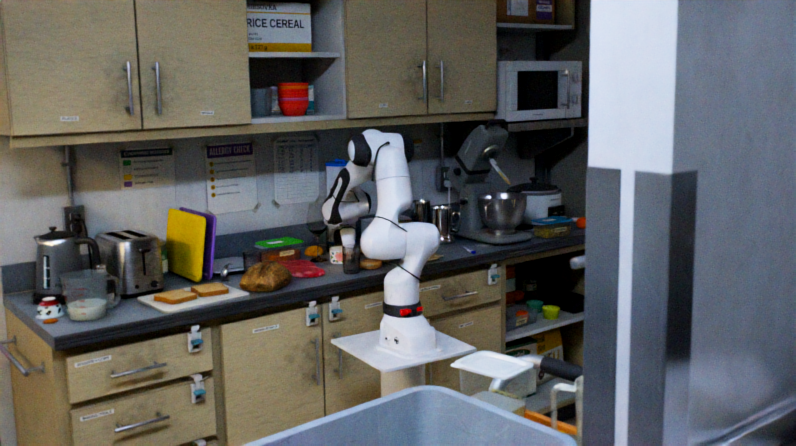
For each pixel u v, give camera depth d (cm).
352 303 297.1
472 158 358.6
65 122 255.4
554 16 401.8
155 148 308.6
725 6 96.8
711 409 104.9
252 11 306.1
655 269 96.9
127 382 248.9
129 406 250.2
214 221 289.1
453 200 403.1
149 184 308.6
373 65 323.7
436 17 340.3
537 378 397.7
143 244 273.4
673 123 93.1
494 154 360.9
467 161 361.7
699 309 100.6
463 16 349.2
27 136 250.8
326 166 343.8
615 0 97.5
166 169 312.1
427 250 255.8
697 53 94.4
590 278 104.8
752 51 101.4
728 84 99.0
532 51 425.0
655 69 94.2
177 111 277.0
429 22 338.4
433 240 256.1
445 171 392.5
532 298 416.2
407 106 336.3
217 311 261.4
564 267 414.0
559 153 430.6
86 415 242.4
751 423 111.6
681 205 95.6
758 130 104.3
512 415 144.8
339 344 263.6
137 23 265.5
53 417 243.1
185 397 261.1
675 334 97.8
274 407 281.8
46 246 265.0
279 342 280.1
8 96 245.7
